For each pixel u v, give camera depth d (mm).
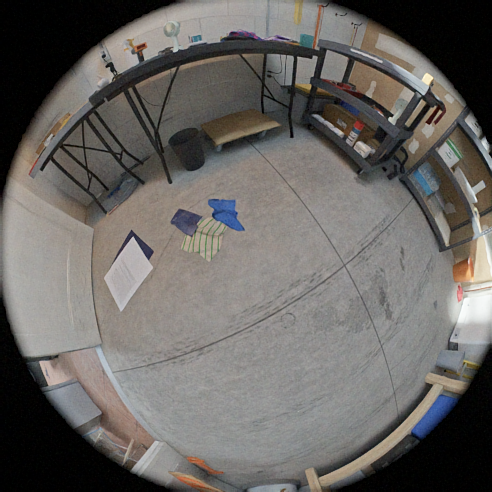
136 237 745
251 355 576
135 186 847
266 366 558
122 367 500
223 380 532
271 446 354
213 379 532
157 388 485
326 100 818
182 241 735
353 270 685
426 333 512
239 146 945
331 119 861
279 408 473
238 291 665
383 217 781
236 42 208
